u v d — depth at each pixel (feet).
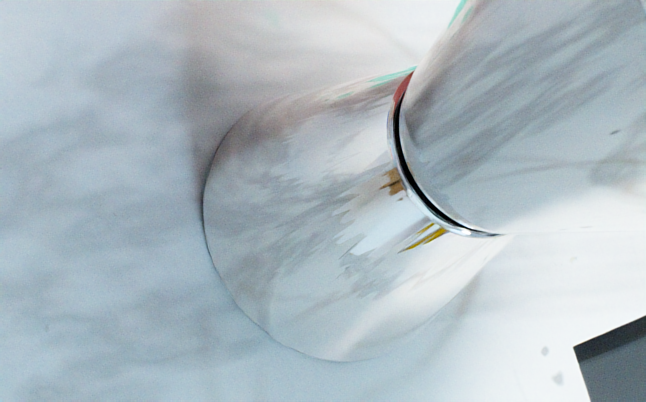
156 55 0.587
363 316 0.545
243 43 0.610
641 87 0.328
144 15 0.590
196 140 0.584
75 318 0.536
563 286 0.656
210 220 0.568
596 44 0.335
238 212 0.553
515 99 0.385
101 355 0.536
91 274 0.544
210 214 0.568
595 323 0.659
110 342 0.540
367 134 0.498
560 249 0.662
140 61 0.583
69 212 0.547
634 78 0.328
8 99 0.549
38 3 0.568
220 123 0.592
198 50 0.598
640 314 0.674
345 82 0.550
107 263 0.549
